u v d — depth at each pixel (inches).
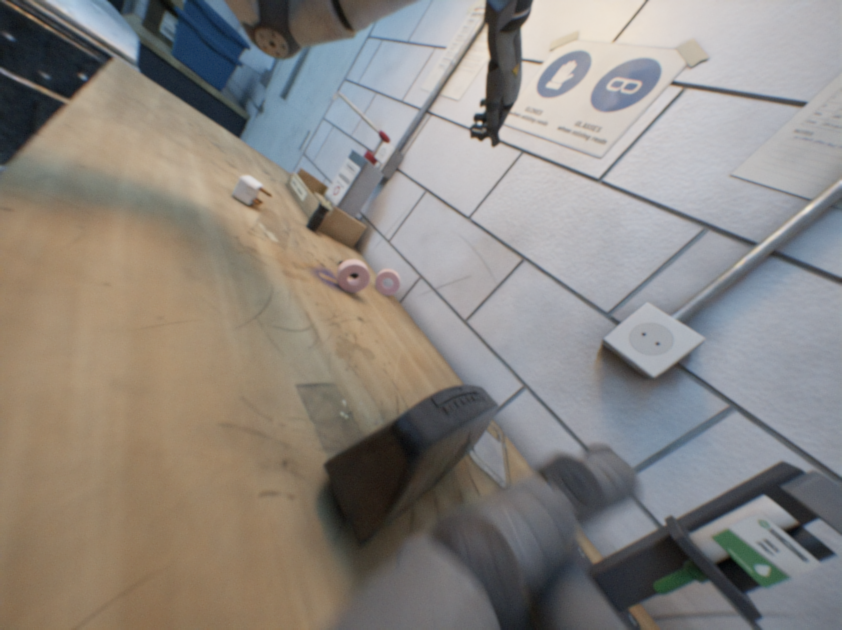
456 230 27.86
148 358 7.83
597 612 2.02
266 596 5.67
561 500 2.51
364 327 19.23
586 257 20.20
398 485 6.33
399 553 3.49
